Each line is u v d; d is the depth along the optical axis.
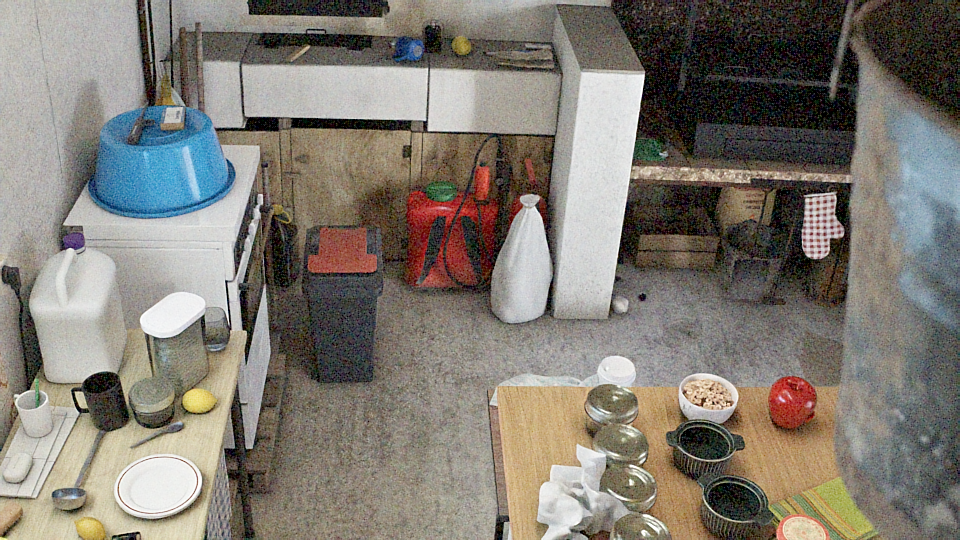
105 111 3.047
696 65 3.804
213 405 2.335
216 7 3.997
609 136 3.630
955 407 0.467
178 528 2.029
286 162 4.038
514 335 3.957
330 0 4.009
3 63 2.208
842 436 0.587
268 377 3.496
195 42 3.938
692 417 2.040
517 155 4.091
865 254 0.513
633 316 4.121
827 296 4.081
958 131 0.395
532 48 4.043
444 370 3.743
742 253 4.106
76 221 2.619
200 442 2.250
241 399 2.974
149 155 2.604
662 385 3.752
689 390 2.063
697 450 1.997
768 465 1.981
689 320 4.123
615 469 1.834
